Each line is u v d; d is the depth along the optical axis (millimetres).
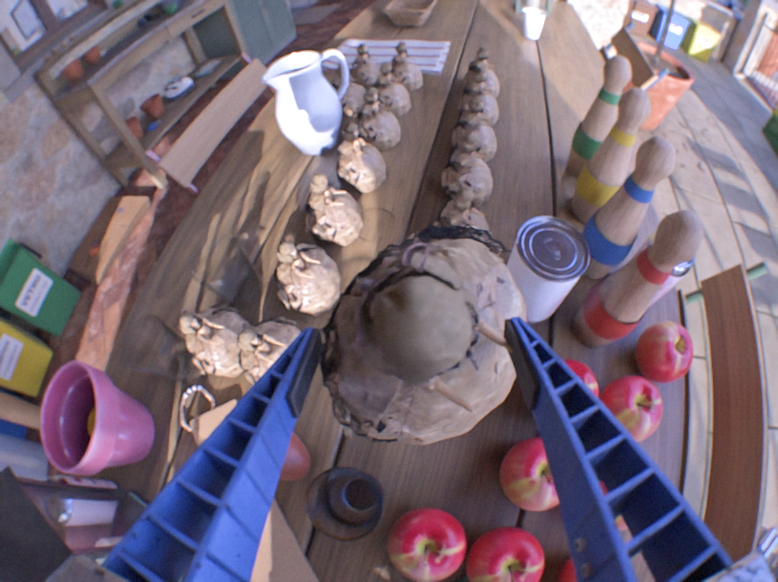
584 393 66
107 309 1443
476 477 320
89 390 338
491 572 218
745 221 1254
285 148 620
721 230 1249
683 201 1363
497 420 348
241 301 447
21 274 1103
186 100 1884
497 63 722
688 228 187
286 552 292
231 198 570
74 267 1583
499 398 119
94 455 250
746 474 205
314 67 452
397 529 257
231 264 495
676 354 282
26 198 1251
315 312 422
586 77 676
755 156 1509
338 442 358
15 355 1086
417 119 618
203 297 472
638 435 259
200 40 2191
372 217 505
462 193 369
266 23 2342
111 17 1255
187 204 1724
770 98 2006
